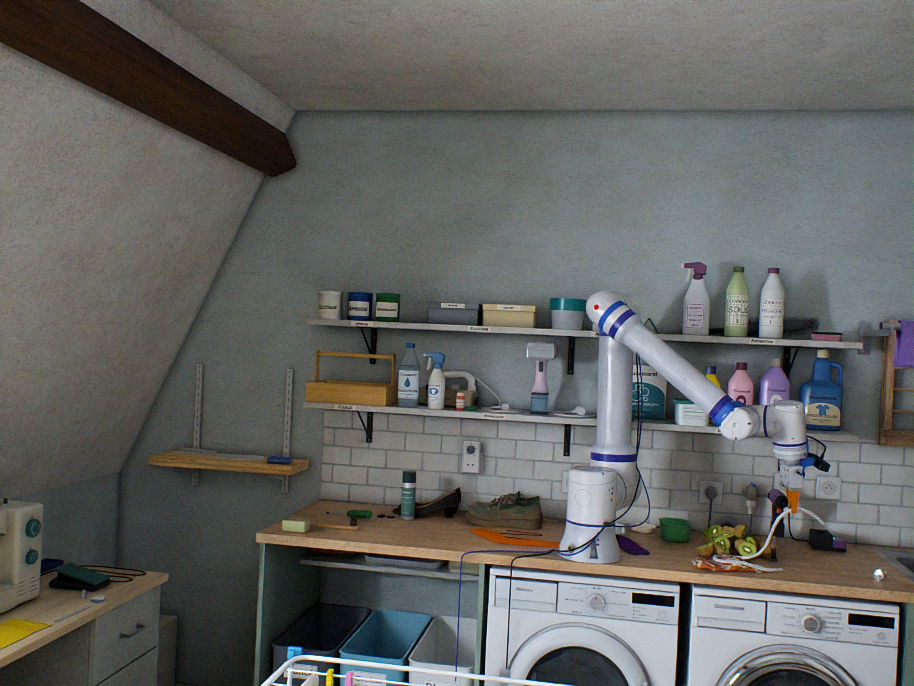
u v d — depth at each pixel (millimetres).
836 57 2648
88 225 2699
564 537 2819
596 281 3376
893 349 3142
